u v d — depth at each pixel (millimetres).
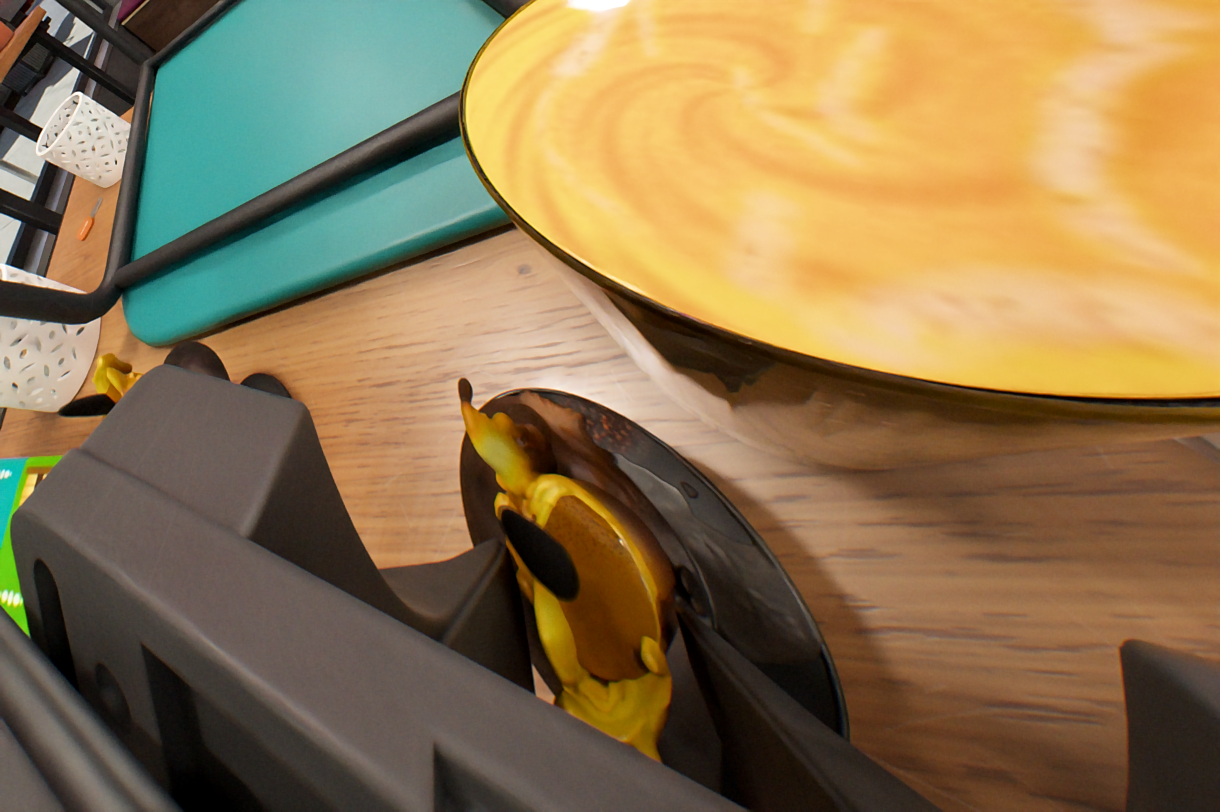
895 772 80
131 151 424
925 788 78
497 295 168
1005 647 80
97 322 342
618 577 63
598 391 134
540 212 56
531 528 58
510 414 103
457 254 186
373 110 250
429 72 237
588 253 50
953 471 92
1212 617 71
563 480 72
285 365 213
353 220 216
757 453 109
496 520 92
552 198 56
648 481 89
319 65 313
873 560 92
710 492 82
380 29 288
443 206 188
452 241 183
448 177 194
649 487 88
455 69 226
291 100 313
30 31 1252
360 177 228
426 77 236
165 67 545
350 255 206
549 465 88
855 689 86
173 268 296
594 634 61
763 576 74
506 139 64
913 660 84
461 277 180
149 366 279
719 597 76
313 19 357
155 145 431
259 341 231
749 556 76
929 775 78
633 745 52
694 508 83
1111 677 73
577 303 150
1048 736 74
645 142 52
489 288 171
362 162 217
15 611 209
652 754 51
